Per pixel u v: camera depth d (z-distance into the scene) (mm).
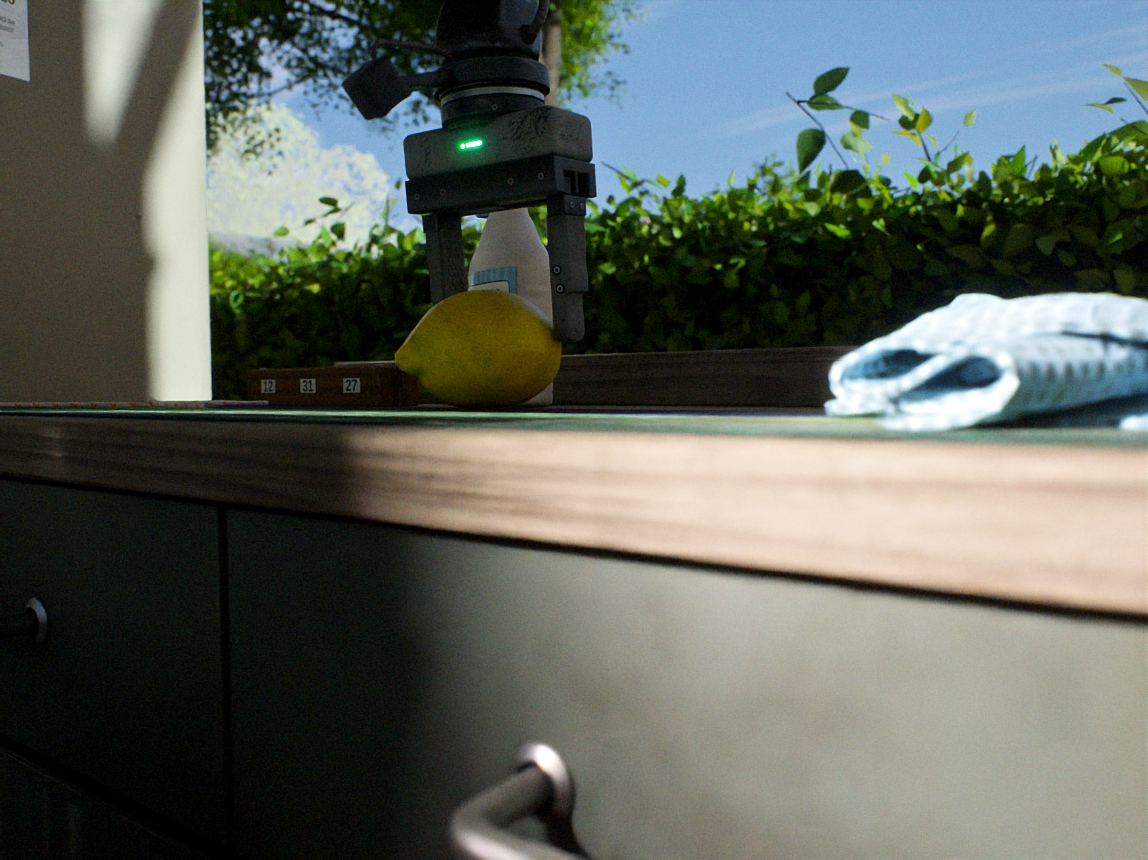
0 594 486
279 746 343
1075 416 264
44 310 908
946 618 197
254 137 14727
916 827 203
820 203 1537
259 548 346
